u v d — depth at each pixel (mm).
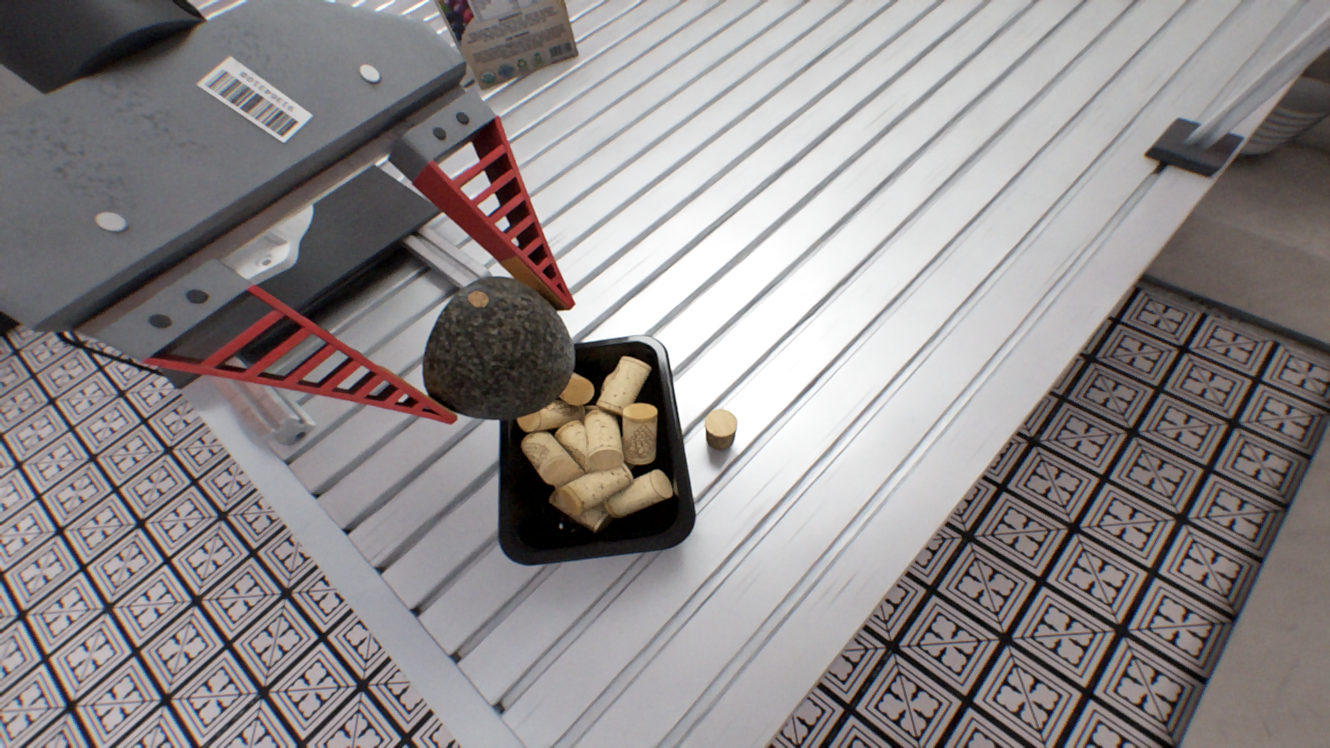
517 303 185
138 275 133
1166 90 523
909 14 605
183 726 974
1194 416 1066
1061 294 412
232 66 138
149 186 131
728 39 616
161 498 1203
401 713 950
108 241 128
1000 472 1050
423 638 340
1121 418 1078
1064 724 852
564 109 583
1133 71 524
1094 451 1052
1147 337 1157
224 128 139
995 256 435
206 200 138
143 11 124
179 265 146
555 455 315
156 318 137
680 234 479
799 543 343
